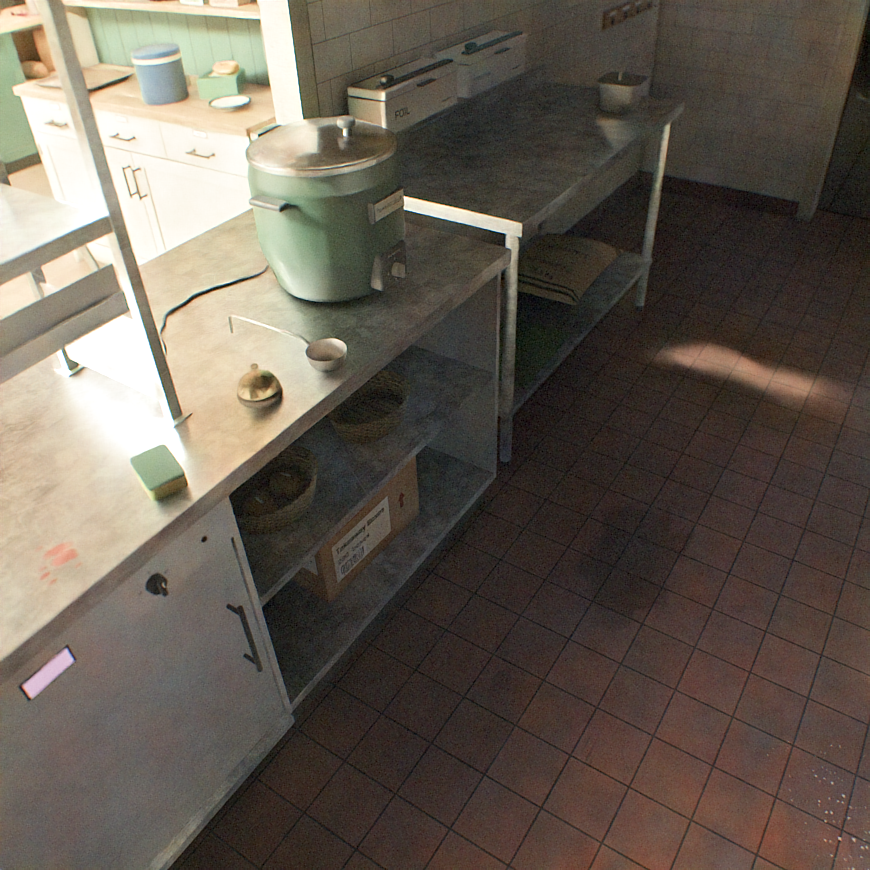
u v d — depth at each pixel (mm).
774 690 1895
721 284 3535
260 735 1674
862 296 3420
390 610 2136
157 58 2874
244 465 1279
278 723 1711
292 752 1812
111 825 1330
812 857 1576
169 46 2942
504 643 2039
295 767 1782
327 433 1925
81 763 1214
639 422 2754
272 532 1656
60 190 3667
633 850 1608
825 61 3583
